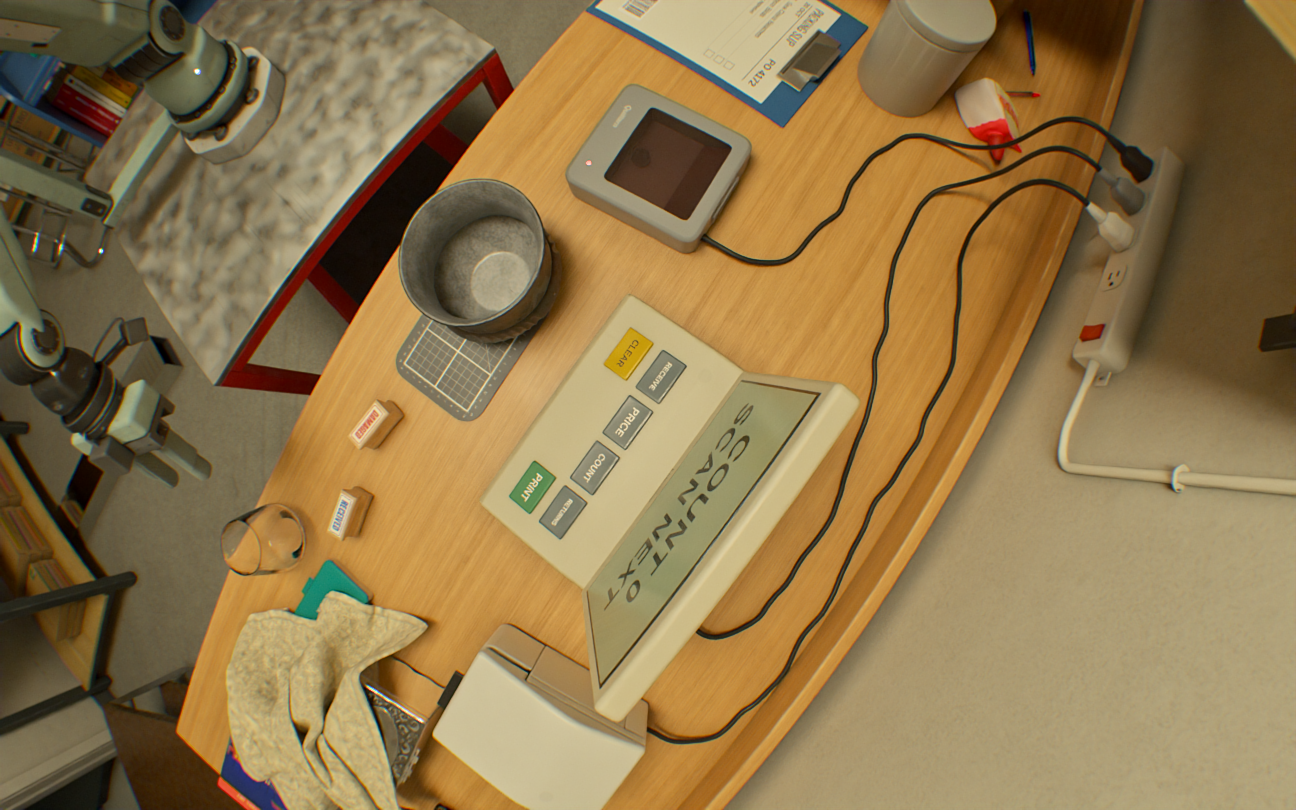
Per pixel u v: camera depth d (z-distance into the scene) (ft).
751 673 2.149
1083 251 1.943
